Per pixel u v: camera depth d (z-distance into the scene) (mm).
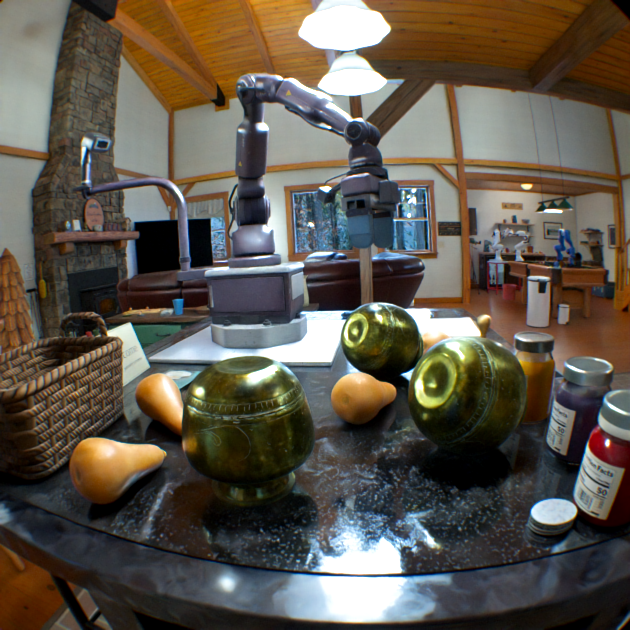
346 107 6747
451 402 335
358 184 565
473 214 6981
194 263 7149
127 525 288
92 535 266
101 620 890
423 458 393
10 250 3544
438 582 216
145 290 3089
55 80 3746
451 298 7128
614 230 6512
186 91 6748
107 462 302
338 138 6901
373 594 215
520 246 7896
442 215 6873
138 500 329
